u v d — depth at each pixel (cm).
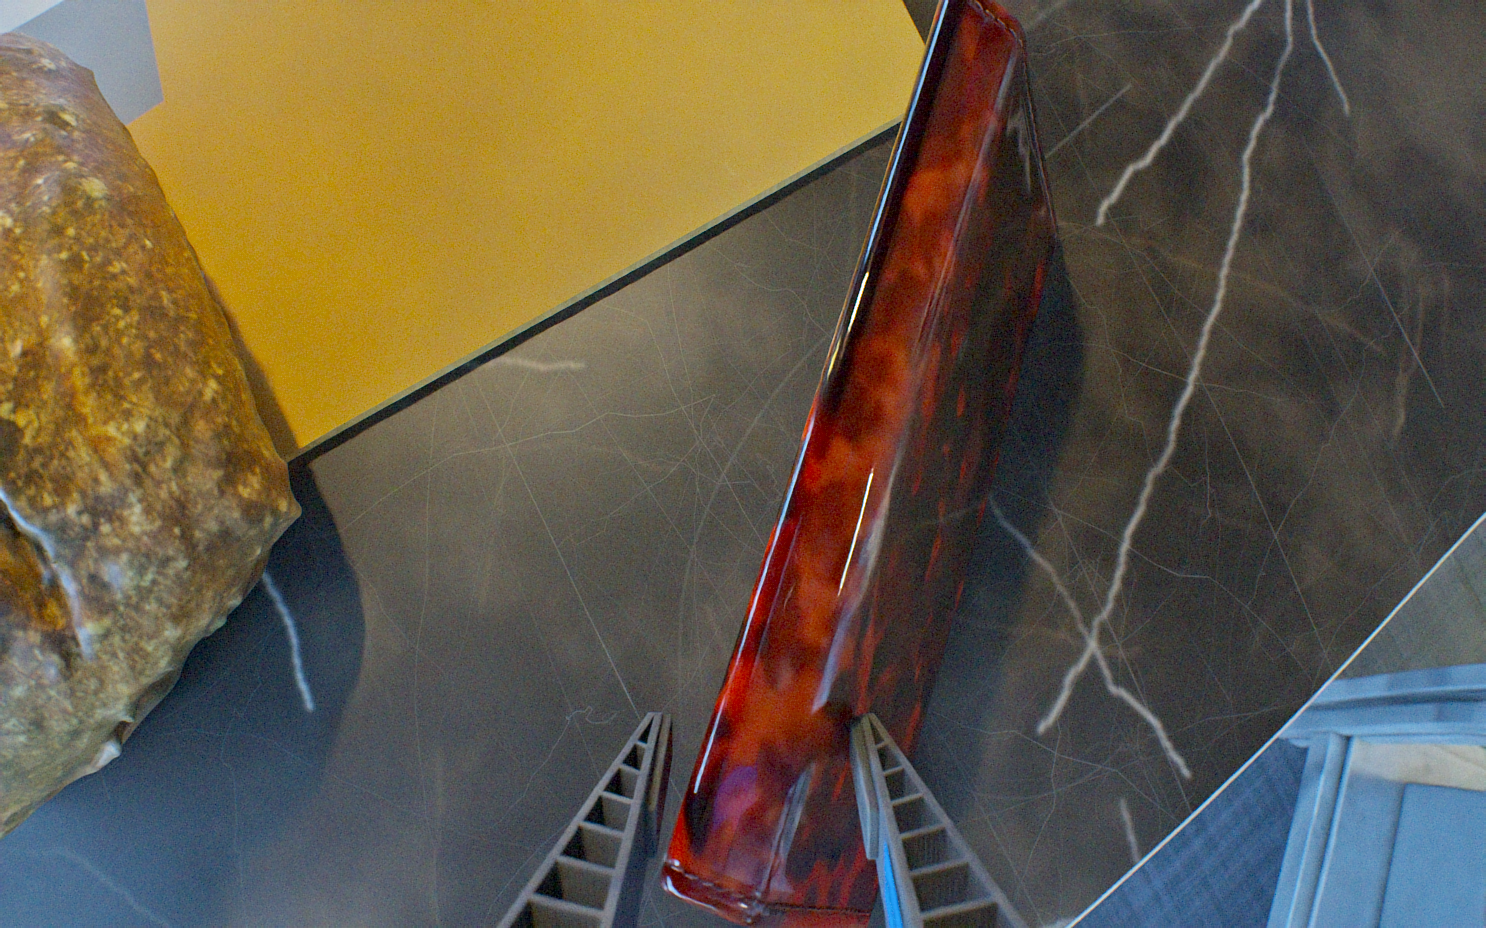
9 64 22.0
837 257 26.6
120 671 19.9
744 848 16.7
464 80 27.7
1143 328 26.0
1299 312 26.0
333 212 26.9
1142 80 27.6
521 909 12.9
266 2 28.5
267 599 24.9
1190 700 23.9
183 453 20.1
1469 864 68.4
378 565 25.1
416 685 24.4
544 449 25.6
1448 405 25.3
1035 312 25.8
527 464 25.6
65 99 22.1
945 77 19.6
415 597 24.9
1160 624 24.3
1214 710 23.8
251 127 27.5
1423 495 24.8
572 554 25.0
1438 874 70.9
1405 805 77.1
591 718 24.1
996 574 24.7
